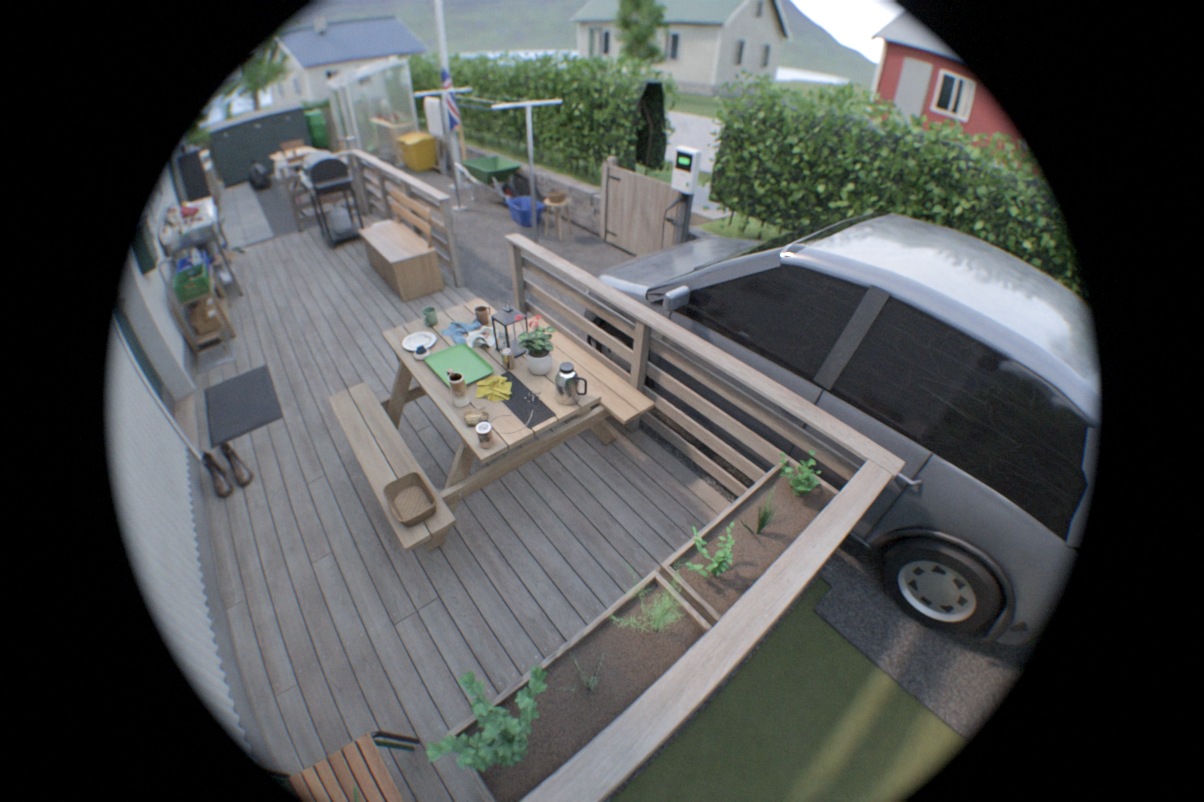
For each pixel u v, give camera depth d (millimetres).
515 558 2332
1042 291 1749
